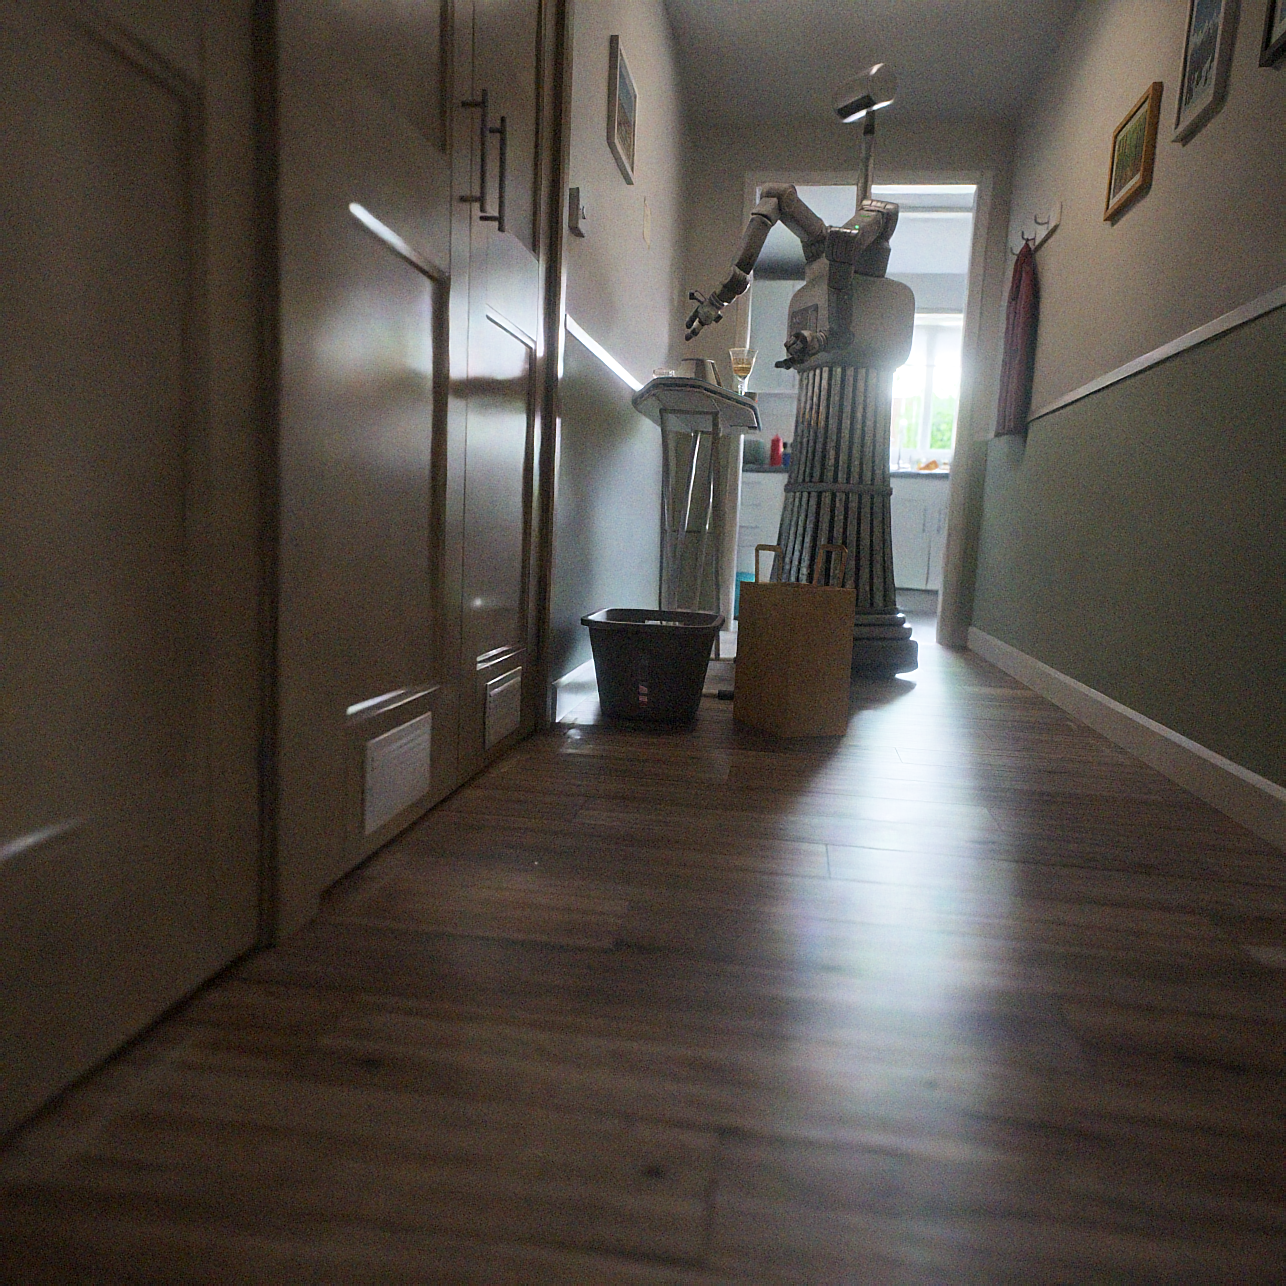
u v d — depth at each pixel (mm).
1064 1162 825
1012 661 3756
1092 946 1265
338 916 1241
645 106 3312
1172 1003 1121
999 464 4304
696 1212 741
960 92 4202
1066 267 3433
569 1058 940
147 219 895
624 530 3411
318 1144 800
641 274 3437
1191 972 1205
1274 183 1952
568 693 2604
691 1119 854
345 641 1311
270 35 1040
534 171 2106
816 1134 842
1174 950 1268
